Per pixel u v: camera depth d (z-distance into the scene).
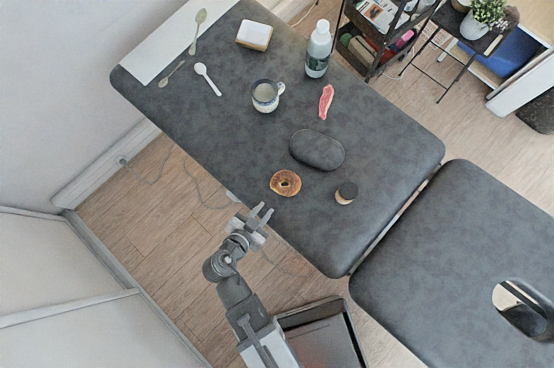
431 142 1.069
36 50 1.046
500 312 0.973
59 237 1.547
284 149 1.063
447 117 1.867
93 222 1.759
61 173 1.552
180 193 1.787
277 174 1.022
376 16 1.464
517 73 1.625
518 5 1.443
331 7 2.035
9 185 1.370
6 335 0.847
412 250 0.983
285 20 1.964
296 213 1.021
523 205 0.998
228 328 1.634
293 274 1.682
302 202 1.027
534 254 0.949
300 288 1.672
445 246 0.976
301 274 1.687
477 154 1.817
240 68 1.131
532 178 1.783
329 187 1.036
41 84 1.144
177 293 1.673
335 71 1.128
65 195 1.633
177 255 1.715
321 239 1.003
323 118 1.076
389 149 1.060
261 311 0.653
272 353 0.625
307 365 1.343
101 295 1.340
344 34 1.765
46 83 1.156
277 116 1.090
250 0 1.202
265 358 0.597
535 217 0.983
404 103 1.888
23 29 0.973
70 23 1.064
